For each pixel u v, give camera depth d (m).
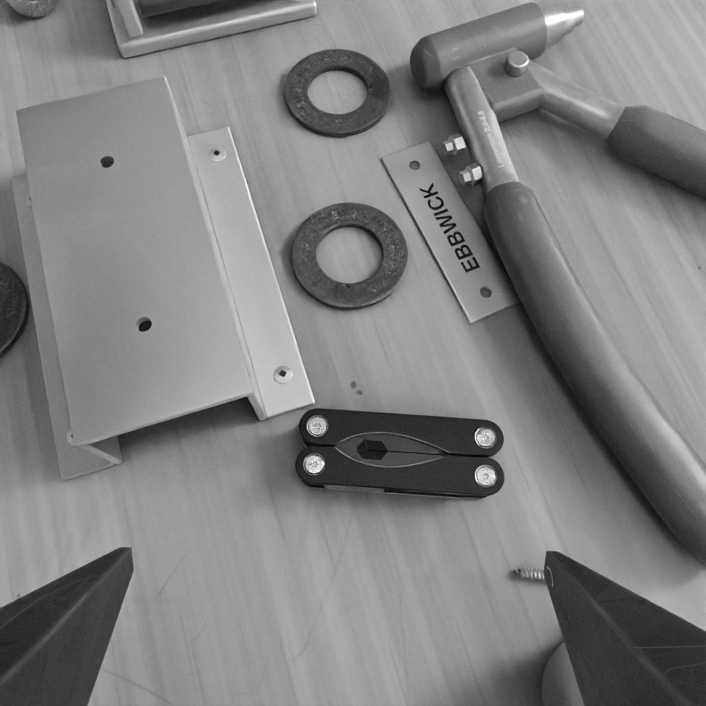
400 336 0.253
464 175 0.263
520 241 0.245
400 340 0.253
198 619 0.216
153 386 0.202
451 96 0.278
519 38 0.281
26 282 0.257
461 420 0.225
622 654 0.095
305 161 0.281
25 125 0.236
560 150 0.286
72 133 0.235
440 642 0.215
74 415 0.198
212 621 0.216
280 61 0.300
